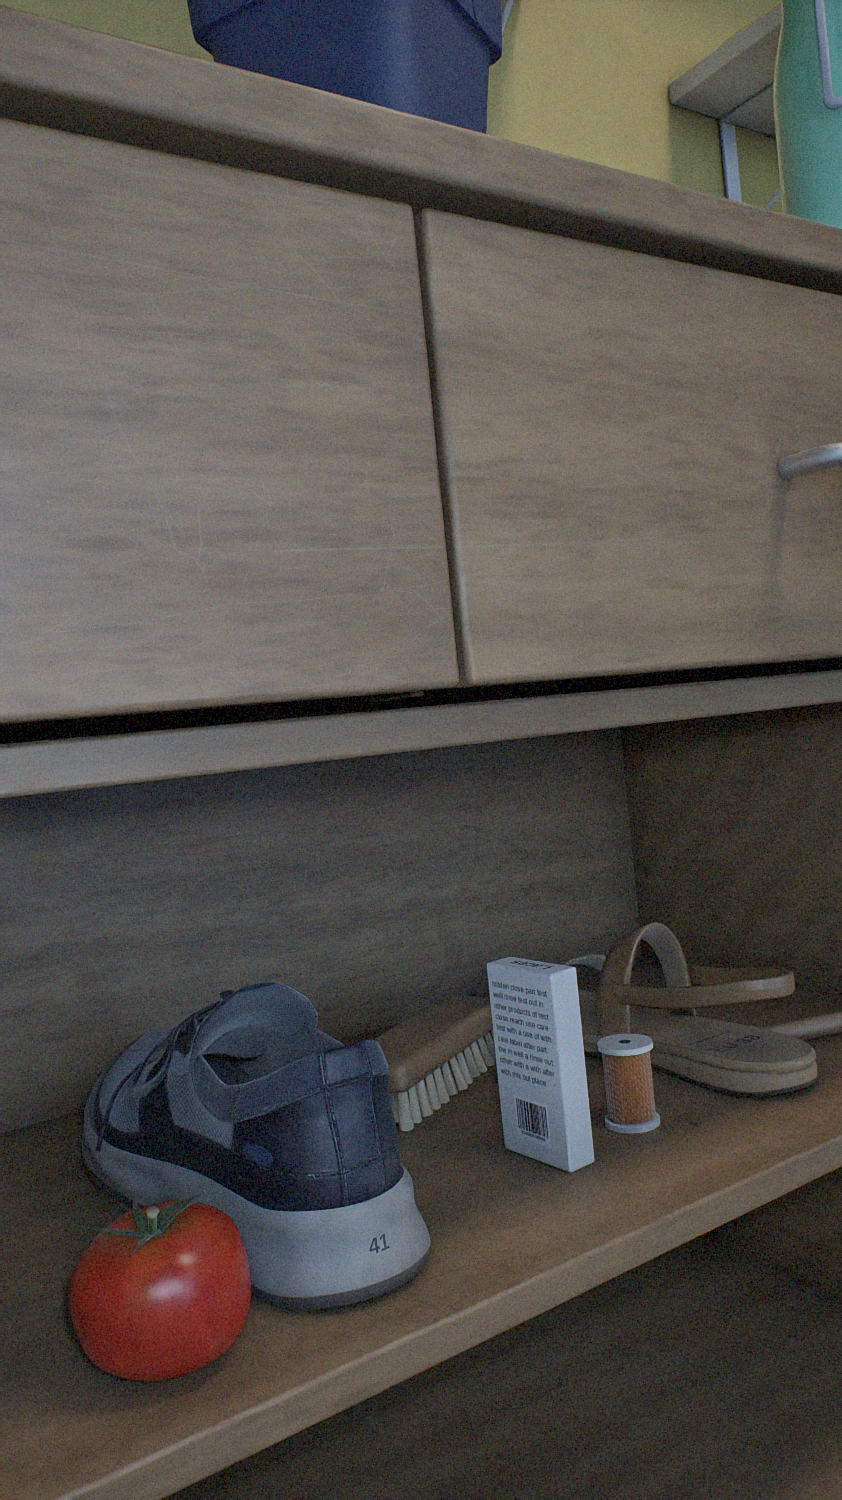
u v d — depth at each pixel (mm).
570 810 948
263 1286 441
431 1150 585
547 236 416
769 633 476
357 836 831
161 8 792
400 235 379
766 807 855
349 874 826
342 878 823
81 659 313
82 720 475
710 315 464
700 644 453
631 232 440
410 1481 682
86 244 318
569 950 941
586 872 955
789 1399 724
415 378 380
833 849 807
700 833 915
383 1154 450
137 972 735
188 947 755
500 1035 570
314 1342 411
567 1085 538
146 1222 415
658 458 443
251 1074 655
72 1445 364
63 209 315
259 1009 523
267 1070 602
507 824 910
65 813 713
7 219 306
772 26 974
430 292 386
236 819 778
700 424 458
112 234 323
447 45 465
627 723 457
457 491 388
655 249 459
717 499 462
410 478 377
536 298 411
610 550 427
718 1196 501
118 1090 570
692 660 450
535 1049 549
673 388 450
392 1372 404
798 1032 692
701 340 460
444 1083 660
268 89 346
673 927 952
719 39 1125
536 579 406
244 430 343
